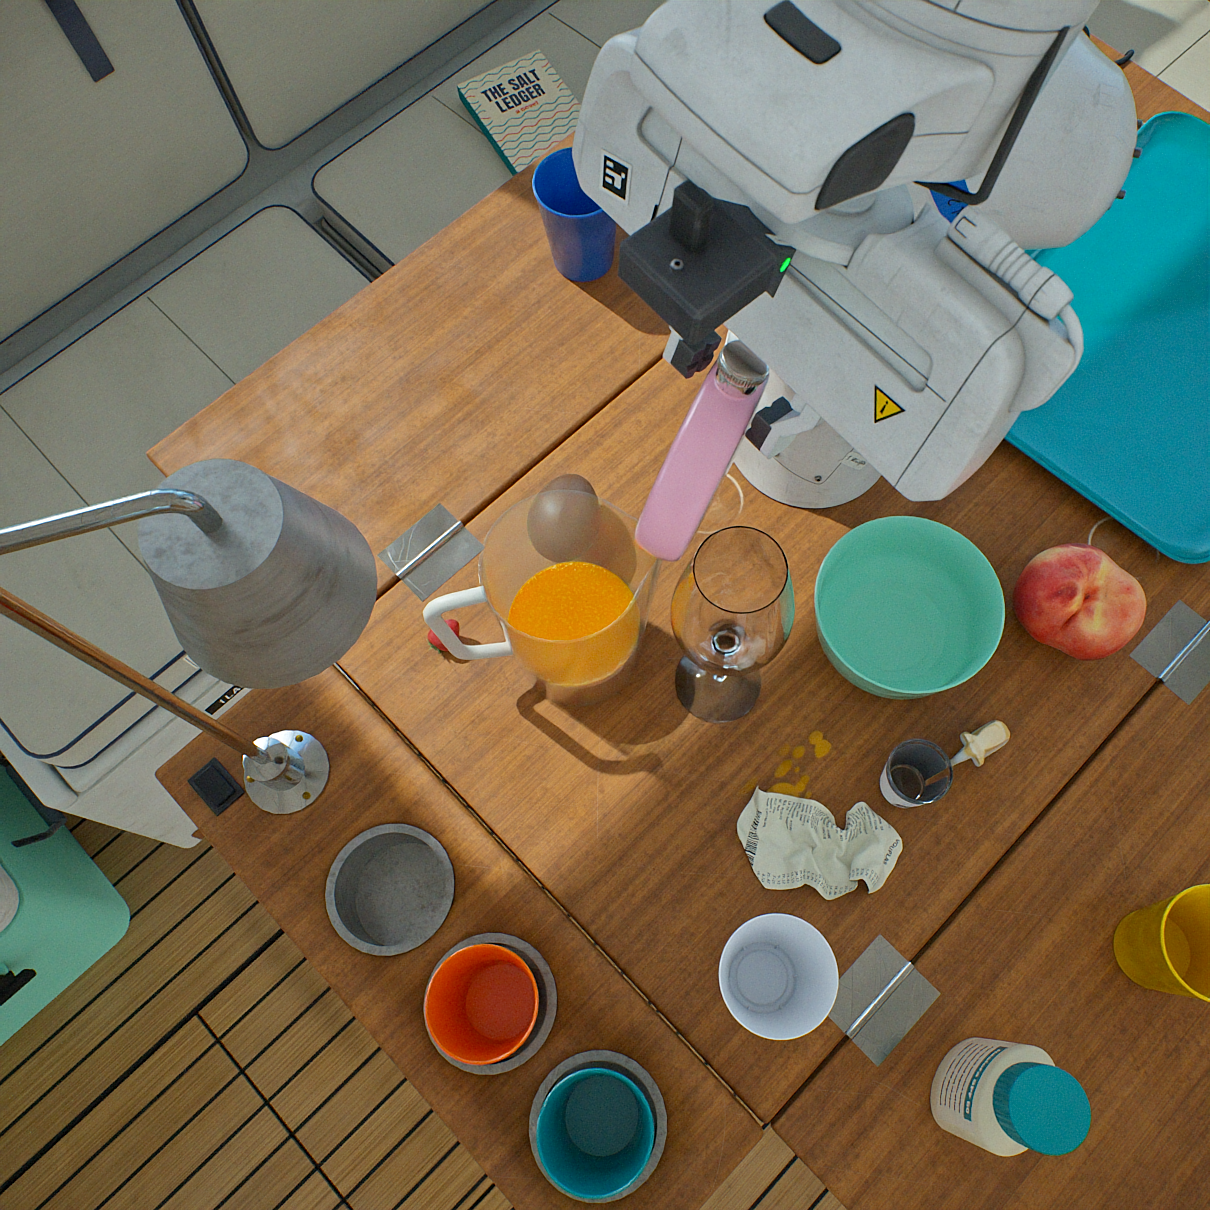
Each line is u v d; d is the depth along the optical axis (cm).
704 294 30.3
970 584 79.6
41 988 135.8
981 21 25.3
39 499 116.0
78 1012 142.3
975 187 53.2
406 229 129.6
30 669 109.9
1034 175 52.4
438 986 68.7
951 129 27.3
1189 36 140.2
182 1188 135.0
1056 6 25.3
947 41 25.6
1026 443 87.7
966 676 73.9
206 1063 140.1
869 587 83.0
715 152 26.0
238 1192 134.9
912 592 82.9
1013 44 25.8
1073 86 51.4
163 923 146.2
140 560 113.7
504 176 131.4
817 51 25.4
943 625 81.9
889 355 34.4
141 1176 135.5
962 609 81.0
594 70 35.8
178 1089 139.0
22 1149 136.5
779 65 25.4
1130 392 89.6
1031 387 32.6
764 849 76.0
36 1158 136.6
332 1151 136.5
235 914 146.7
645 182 37.7
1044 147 51.7
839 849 76.3
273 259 127.8
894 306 32.9
